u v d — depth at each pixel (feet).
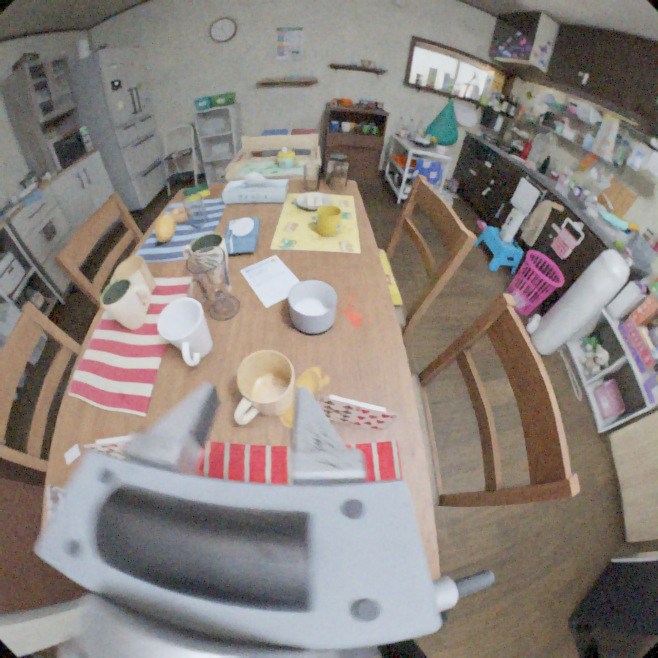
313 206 2.565
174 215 2.325
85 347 1.443
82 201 4.458
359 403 1.208
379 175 8.989
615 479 2.575
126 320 1.437
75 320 4.147
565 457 0.859
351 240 2.301
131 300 1.399
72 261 1.746
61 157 3.189
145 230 6.190
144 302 1.733
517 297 4.889
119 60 2.894
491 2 2.238
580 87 2.355
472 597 1.893
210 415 0.358
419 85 5.724
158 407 1.285
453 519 2.696
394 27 4.151
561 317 3.705
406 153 8.259
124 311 1.375
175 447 0.253
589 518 2.253
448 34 4.060
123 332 1.555
